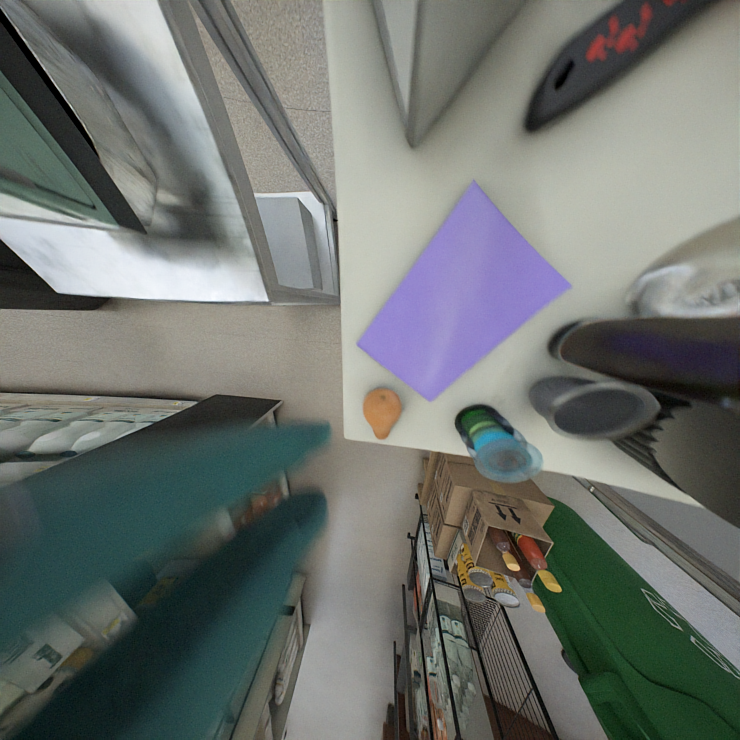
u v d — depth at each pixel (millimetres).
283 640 1935
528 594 746
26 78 243
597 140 179
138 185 300
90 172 259
